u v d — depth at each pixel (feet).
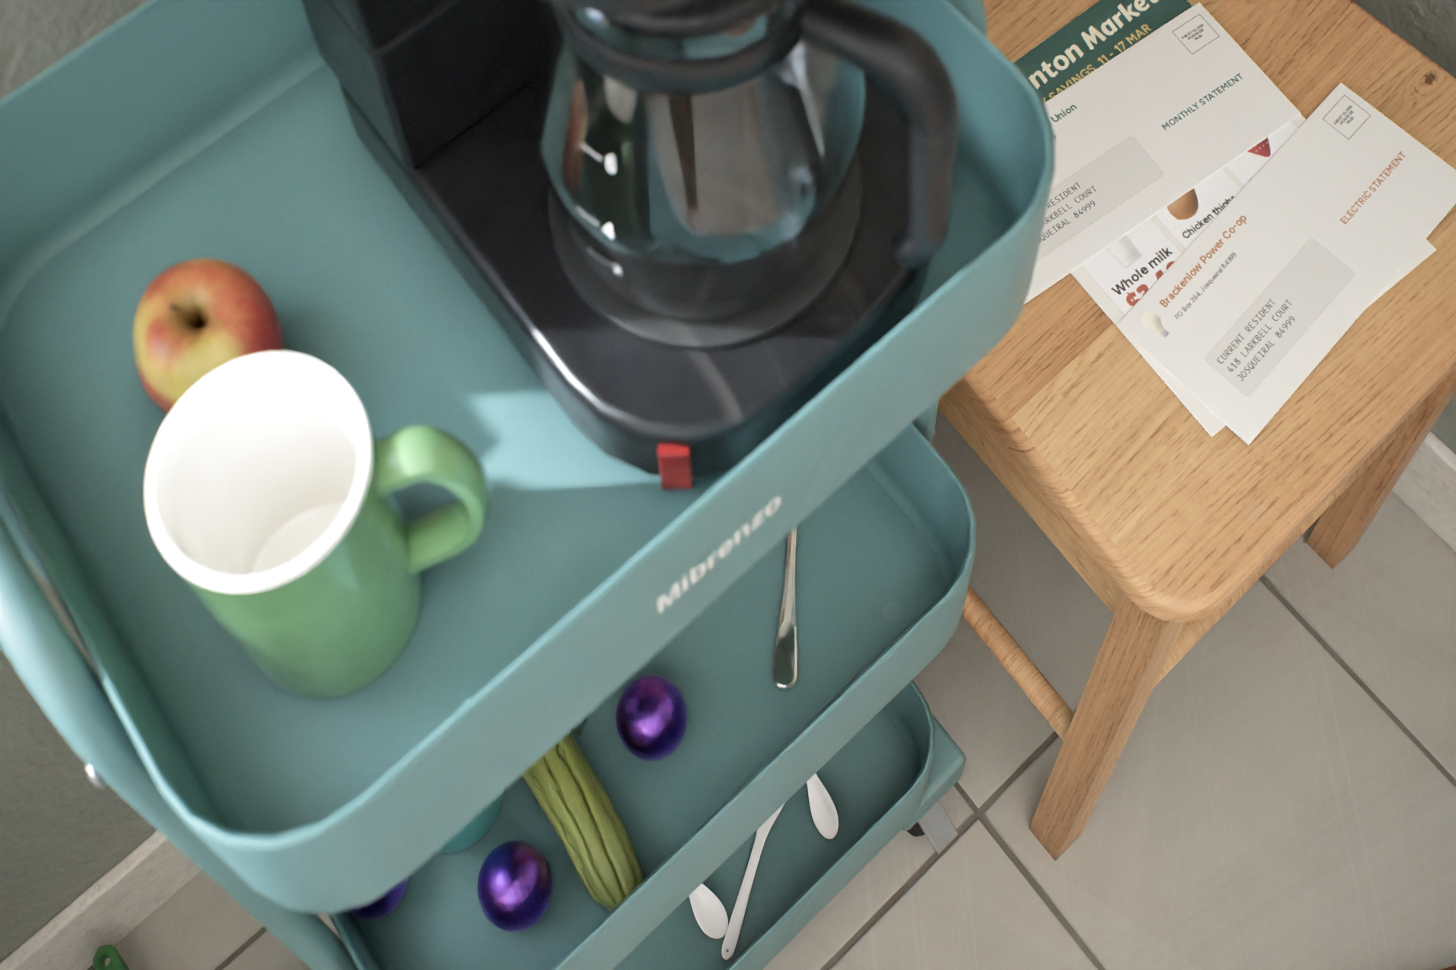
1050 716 3.667
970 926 4.035
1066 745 3.597
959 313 1.892
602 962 2.601
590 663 1.771
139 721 1.664
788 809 3.775
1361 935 3.973
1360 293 3.053
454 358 2.110
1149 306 3.065
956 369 2.008
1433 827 4.083
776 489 1.835
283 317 2.154
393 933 2.736
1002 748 4.238
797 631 2.943
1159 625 2.889
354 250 2.197
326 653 1.794
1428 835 4.075
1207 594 2.804
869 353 1.798
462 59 2.009
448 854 2.792
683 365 1.930
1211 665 4.308
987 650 4.363
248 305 1.969
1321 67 3.311
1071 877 4.076
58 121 2.110
